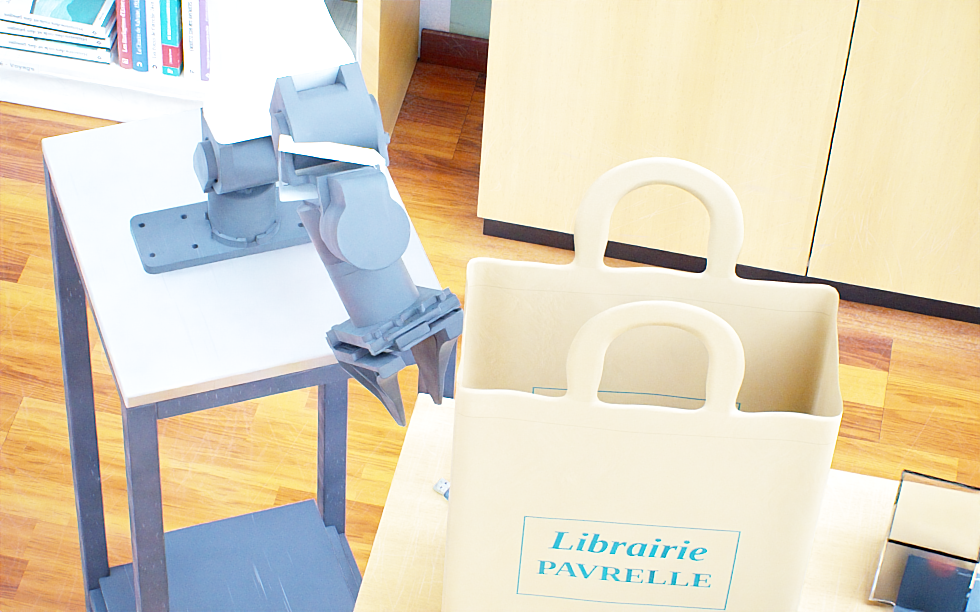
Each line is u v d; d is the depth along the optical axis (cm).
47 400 346.1
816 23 325.5
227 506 335.5
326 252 206.5
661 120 341.8
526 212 358.1
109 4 374.9
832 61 329.2
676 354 198.2
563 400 183.3
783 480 188.3
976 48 323.0
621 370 199.8
